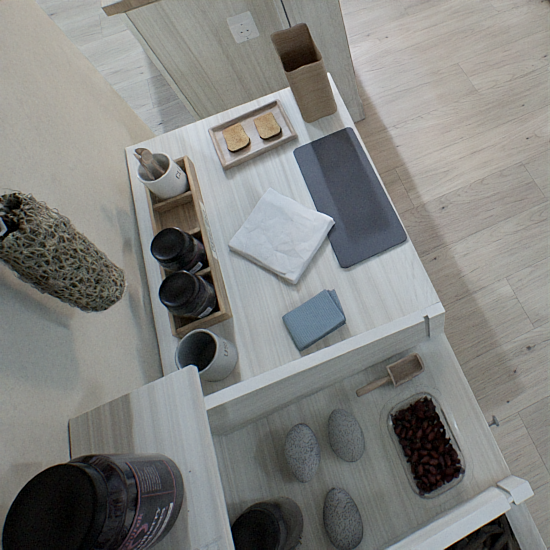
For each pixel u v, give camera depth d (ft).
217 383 2.619
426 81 7.420
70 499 1.278
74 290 1.828
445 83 7.376
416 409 2.956
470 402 2.995
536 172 6.509
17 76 2.455
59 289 1.776
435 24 8.016
